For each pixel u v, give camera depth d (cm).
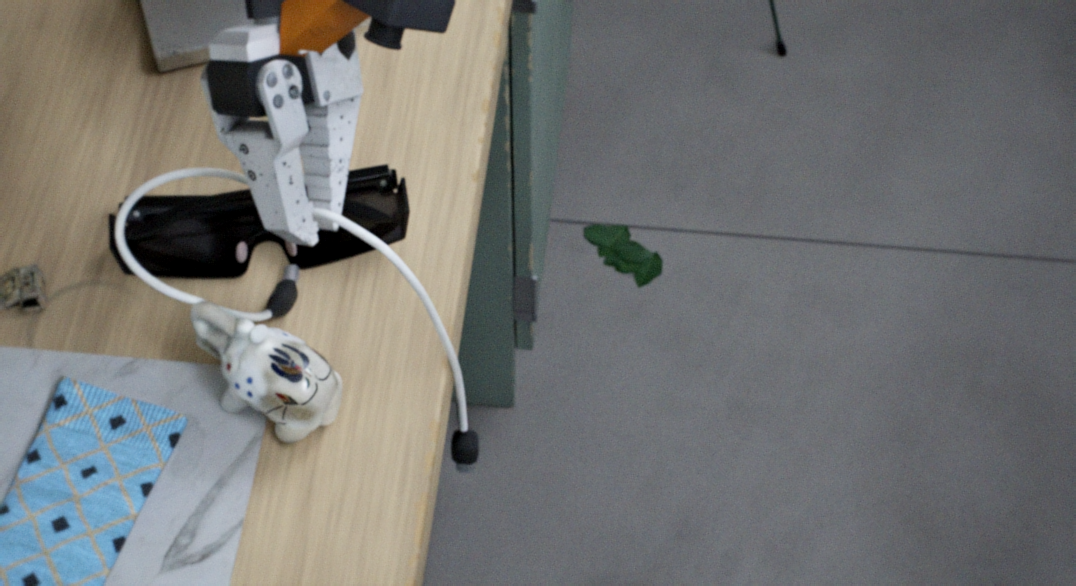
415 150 96.4
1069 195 211.2
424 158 96.1
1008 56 224.4
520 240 172.7
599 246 206.9
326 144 83.5
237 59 79.2
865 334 199.7
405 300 90.6
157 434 84.9
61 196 94.6
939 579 181.9
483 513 186.5
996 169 213.6
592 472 189.4
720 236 207.8
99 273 91.6
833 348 198.6
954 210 210.0
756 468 189.6
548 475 189.2
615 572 182.5
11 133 97.2
